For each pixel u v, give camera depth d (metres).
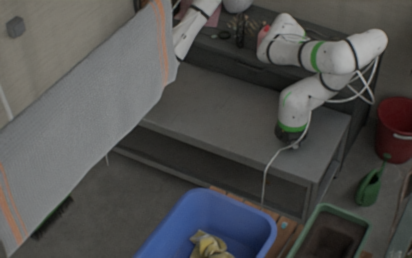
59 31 2.681
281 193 2.958
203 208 1.858
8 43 2.408
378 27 2.972
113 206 2.906
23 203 1.030
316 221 1.767
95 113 1.147
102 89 1.137
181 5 3.237
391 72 3.100
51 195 1.102
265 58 2.502
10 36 2.386
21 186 1.008
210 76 2.970
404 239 1.537
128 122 1.269
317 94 2.520
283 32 2.501
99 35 2.975
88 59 1.079
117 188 2.991
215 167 3.091
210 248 1.775
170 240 1.787
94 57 1.090
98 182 3.020
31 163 1.011
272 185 2.997
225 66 3.013
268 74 2.893
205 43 2.971
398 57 3.018
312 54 2.223
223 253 1.770
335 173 2.987
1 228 0.997
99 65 1.103
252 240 1.827
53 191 1.104
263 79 2.931
